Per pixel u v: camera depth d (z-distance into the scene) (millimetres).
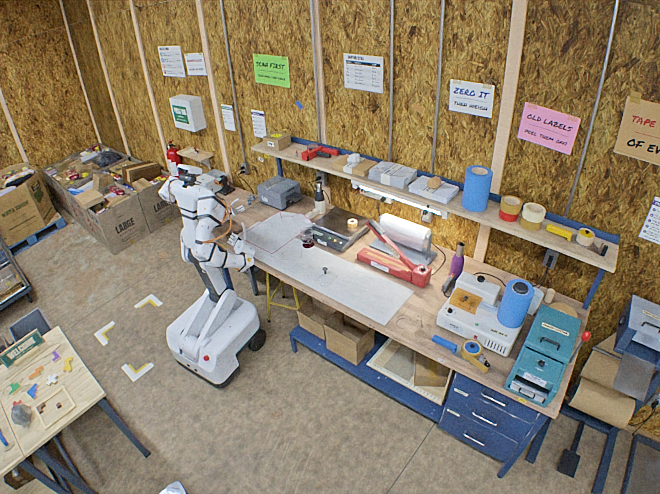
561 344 1519
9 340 3048
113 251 4037
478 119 1920
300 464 2243
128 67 3910
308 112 2641
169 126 3953
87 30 4144
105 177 4258
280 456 2289
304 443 2359
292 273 2322
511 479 2054
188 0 2764
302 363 2877
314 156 2518
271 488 2118
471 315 1855
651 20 1166
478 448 2042
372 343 2660
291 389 2696
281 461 2261
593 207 1744
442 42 1791
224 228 2742
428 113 2088
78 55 4683
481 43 1693
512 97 1726
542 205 1928
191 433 2413
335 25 2134
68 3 4149
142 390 2683
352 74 2252
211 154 3643
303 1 2167
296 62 2466
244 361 2904
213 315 2638
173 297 3496
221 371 2577
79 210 4250
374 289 2183
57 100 4911
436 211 2068
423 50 1900
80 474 2115
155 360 2913
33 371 1904
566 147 1691
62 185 4459
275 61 2569
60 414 1688
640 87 1333
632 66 1312
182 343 2599
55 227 4614
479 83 1810
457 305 1915
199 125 3439
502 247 2224
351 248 2491
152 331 3161
